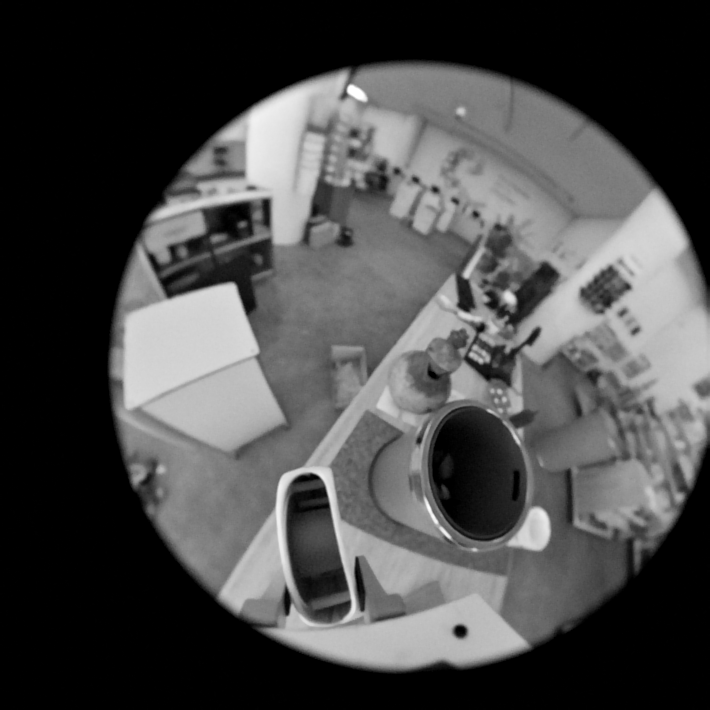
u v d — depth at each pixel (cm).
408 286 287.4
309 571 7.2
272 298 165.5
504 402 70.9
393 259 322.7
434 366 40.6
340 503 36.4
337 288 214.7
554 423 261.8
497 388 75.6
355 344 180.9
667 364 291.8
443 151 702.8
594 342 416.2
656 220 116.8
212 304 52.3
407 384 45.4
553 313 267.0
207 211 96.1
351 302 211.4
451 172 767.0
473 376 81.2
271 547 25.6
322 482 12.6
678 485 167.1
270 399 79.6
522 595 102.2
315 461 39.3
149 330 35.8
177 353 38.9
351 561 30.3
